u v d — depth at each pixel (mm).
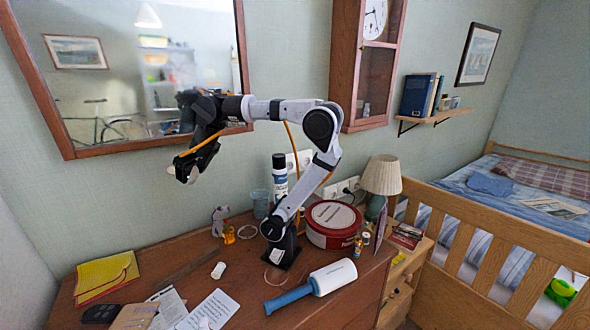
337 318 551
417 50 1095
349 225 602
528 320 792
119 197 570
